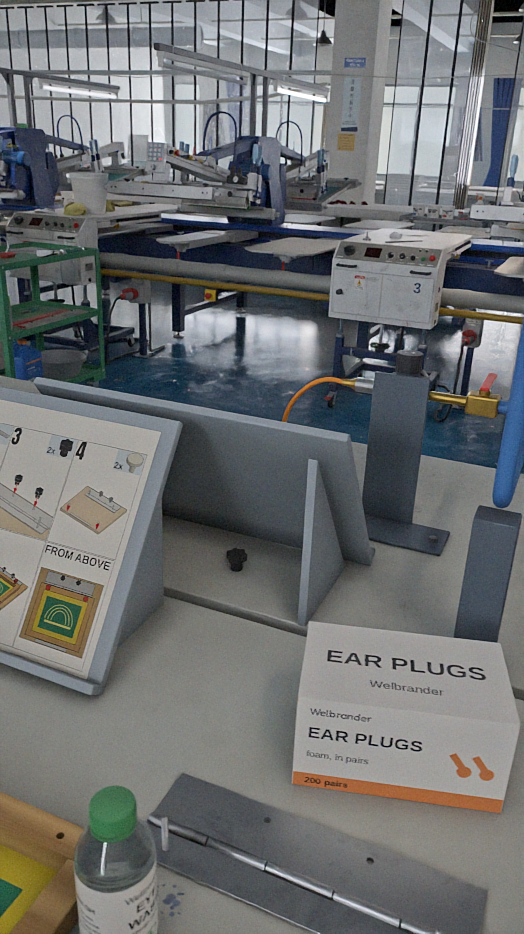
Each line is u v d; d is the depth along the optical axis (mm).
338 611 1020
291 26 10320
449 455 3892
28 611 890
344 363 5508
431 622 1005
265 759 767
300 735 712
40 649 872
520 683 895
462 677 729
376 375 1187
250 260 5478
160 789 726
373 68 9815
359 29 9719
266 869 643
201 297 7695
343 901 618
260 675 890
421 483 1429
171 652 923
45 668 848
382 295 4138
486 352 5992
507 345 6247
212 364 5341
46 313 4236
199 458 1039
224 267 4783
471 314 4200
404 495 1241
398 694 702
